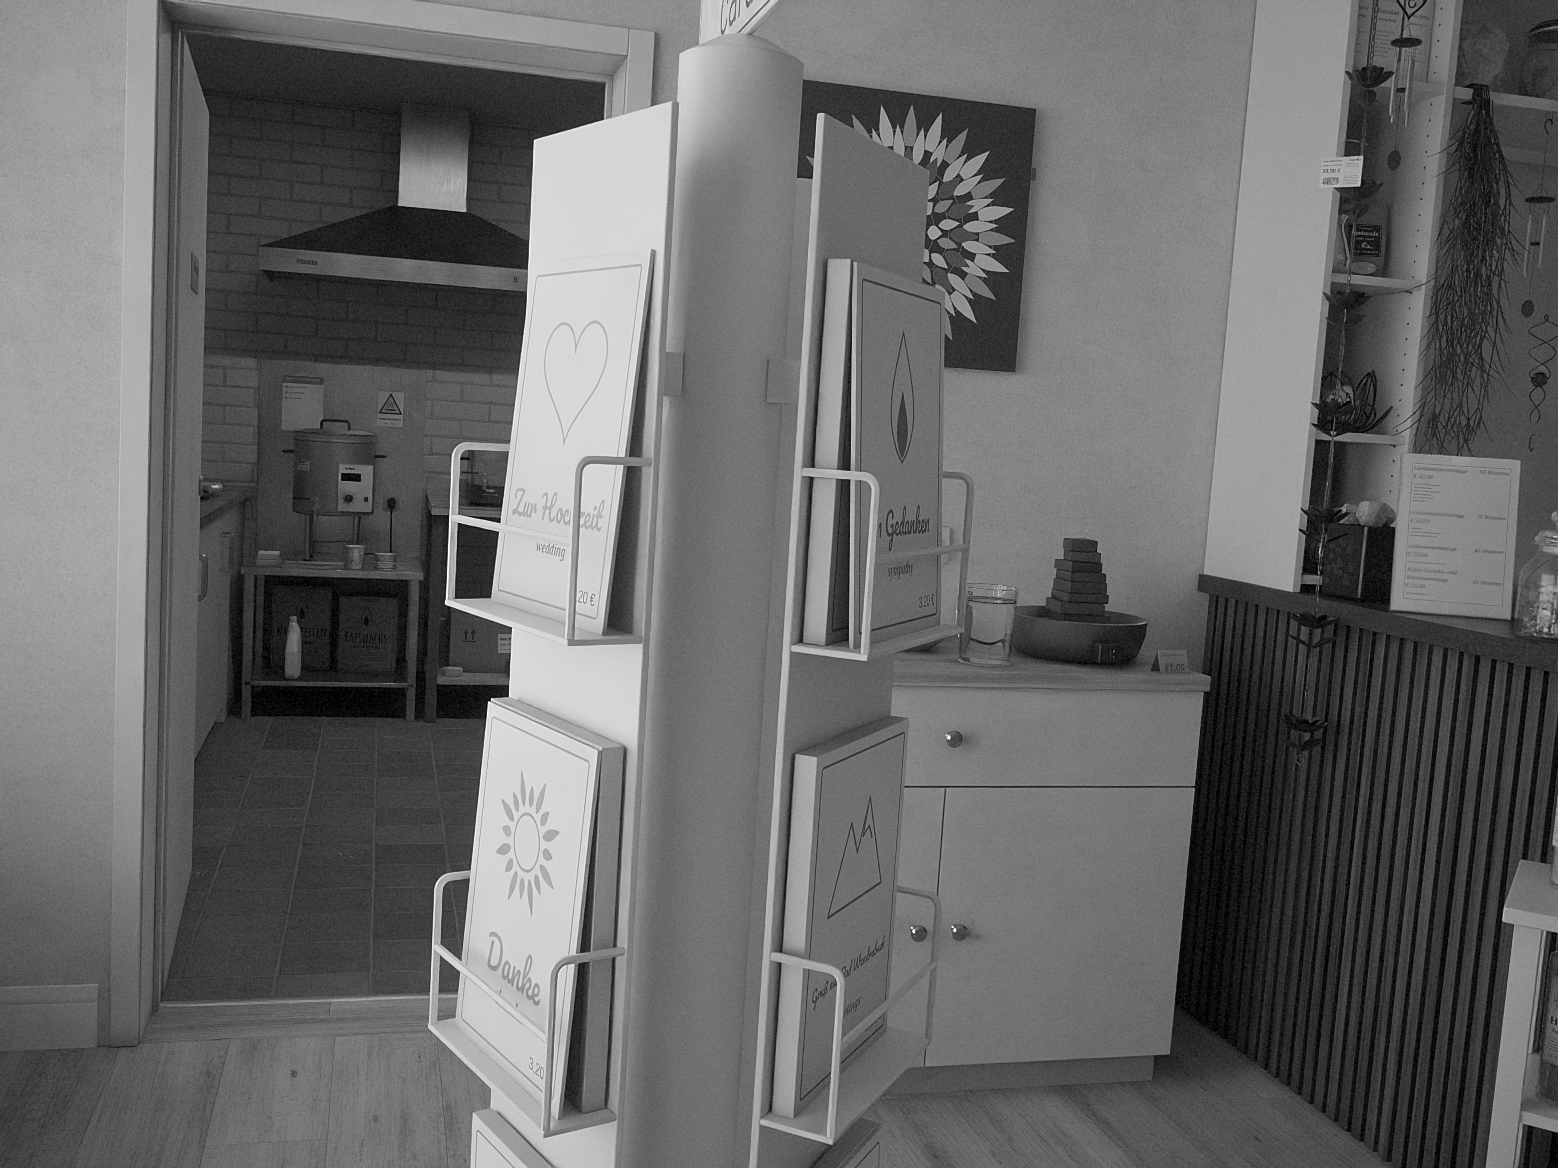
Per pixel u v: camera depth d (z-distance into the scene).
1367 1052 2.832
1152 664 2.939
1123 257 3.281
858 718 0.728
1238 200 3.330
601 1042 0.662
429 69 5.605
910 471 0.700
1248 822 3.242
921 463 0.713
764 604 0.725
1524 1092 2.163
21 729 2.830
